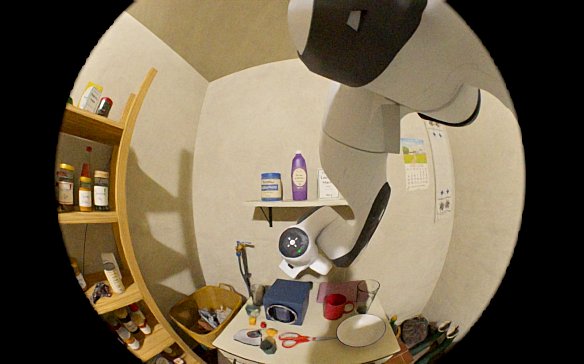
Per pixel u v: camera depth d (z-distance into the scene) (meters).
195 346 0.331
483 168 0.242
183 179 0.871
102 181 0.224
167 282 0.519
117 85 0.188
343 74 0.063
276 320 0.350
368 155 0.161
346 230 0.311
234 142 0.915
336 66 0.058
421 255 0.610
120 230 0.199
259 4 0.352
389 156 0.728
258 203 0.639
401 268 0.637
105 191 0.189
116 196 0.207
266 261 0.811
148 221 0.530
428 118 0.110
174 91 0.678
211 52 0.690
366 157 0.163
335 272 0.729
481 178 0.267
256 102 0.914
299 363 0.142
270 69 0.927
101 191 0.165
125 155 0.250
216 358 0.289
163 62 0.468
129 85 0.282
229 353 0.159
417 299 0.534
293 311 0.340
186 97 0.815
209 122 0.981
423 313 0.428
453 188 0.586
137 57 0.225
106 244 0.176
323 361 0.140
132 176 0.444
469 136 0.354
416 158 0.684
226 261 0.861
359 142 0.155
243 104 0.934
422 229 0.636
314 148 0.816
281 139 0.856
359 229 0.225
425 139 0.675
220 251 0.875
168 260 0.604
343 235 0.302
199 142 0.982
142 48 0.216
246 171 0.880
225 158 0.918
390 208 0.704
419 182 0.669
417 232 0.643
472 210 0.344
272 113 0.883
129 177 0.422
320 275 0.743
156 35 0.248
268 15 0.457
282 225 0.812
